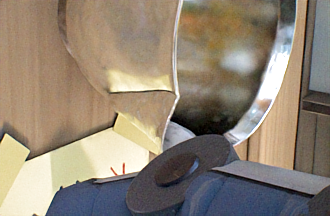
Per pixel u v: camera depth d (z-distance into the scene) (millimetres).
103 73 227
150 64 209
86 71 237
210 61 278
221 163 84
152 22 205
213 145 89
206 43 281
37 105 252
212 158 86
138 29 209
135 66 214
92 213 95
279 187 71
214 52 279
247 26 272
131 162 308
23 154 250
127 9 211
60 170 269
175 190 84
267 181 74
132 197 88
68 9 238
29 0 239
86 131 279
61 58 258
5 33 233
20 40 239
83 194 98
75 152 274
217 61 277
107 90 234
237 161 84
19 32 238
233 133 248
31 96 249
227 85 270
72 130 271
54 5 250
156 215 83
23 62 242
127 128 300
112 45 218
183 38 284
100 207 94
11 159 245
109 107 288
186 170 86
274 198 70
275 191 71
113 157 296
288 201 68
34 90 250
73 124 271
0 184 243
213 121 255
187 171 86
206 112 261
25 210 257
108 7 217
